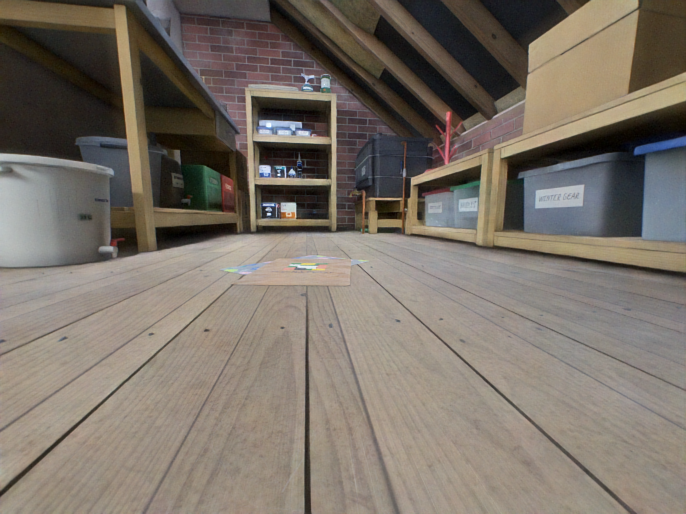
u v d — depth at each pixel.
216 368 0.243
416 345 0.289
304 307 0.411
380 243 1.478
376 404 0.197
